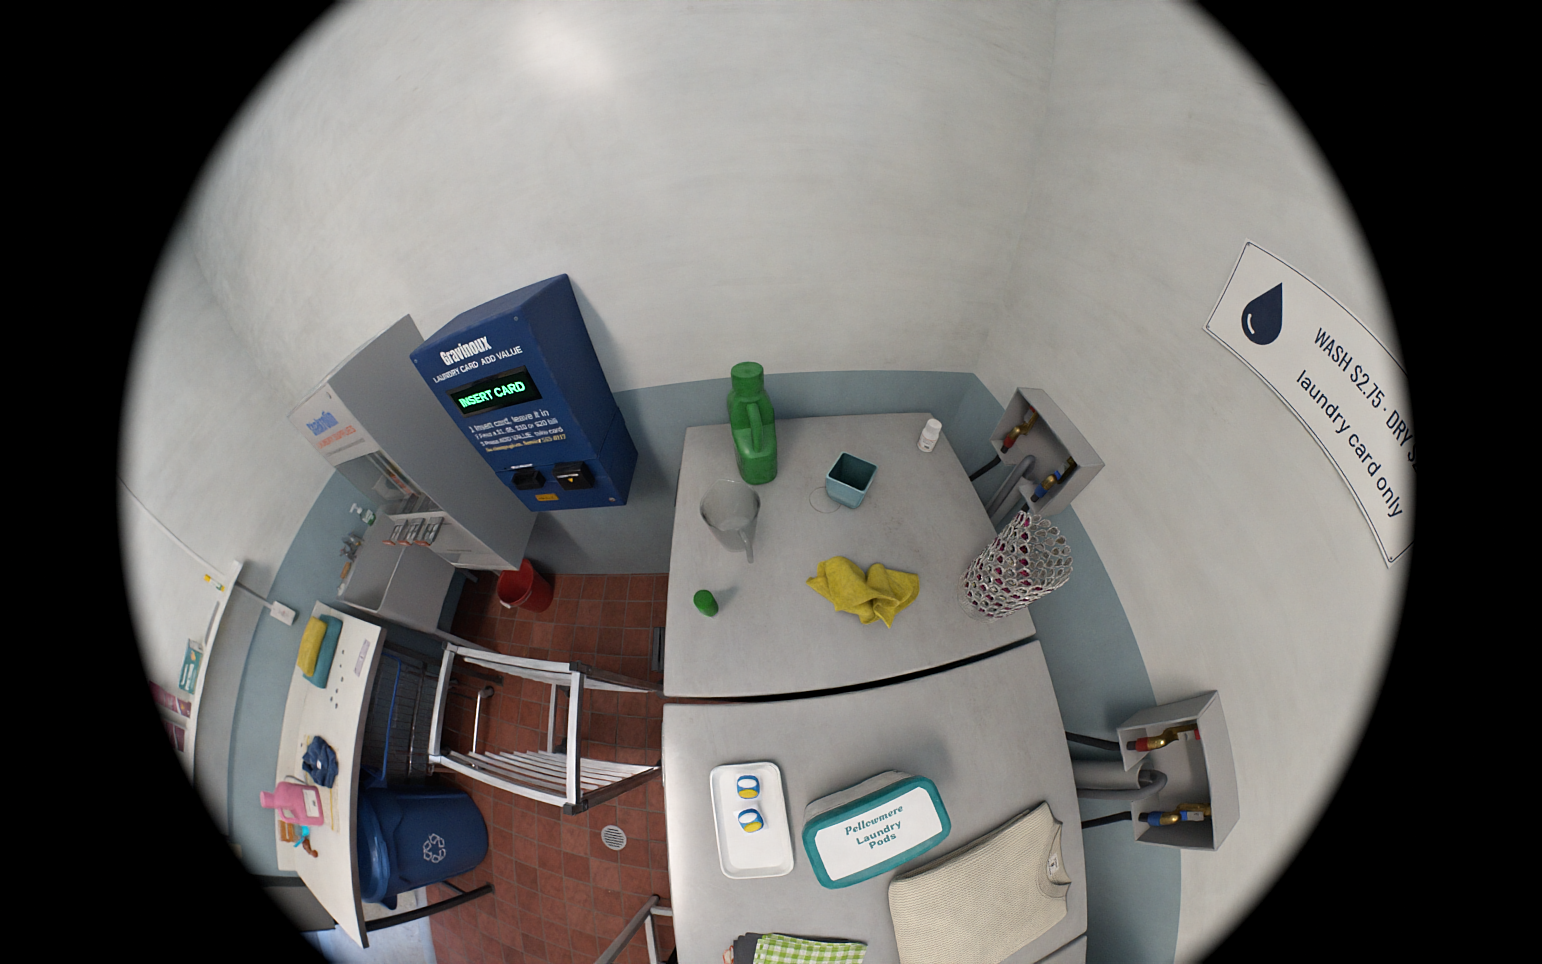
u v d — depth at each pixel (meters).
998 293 0.619
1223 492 0.177
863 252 0.569
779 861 0.280
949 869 0.217
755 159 0.412
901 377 0.838
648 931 0.472
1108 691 0.345
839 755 0.394
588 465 0.728
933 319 0.694
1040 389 0.560
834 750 0.401
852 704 0.447
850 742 0.407
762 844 0.301
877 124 0.350
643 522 1.320
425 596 0.947
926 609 0.541
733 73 0.275
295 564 0.479
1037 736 0.350
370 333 0.459
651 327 0.678
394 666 0.917
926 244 0.544
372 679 0.525
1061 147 0.266
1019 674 0.432
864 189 0.459
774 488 0.741
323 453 0.396
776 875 0.258
